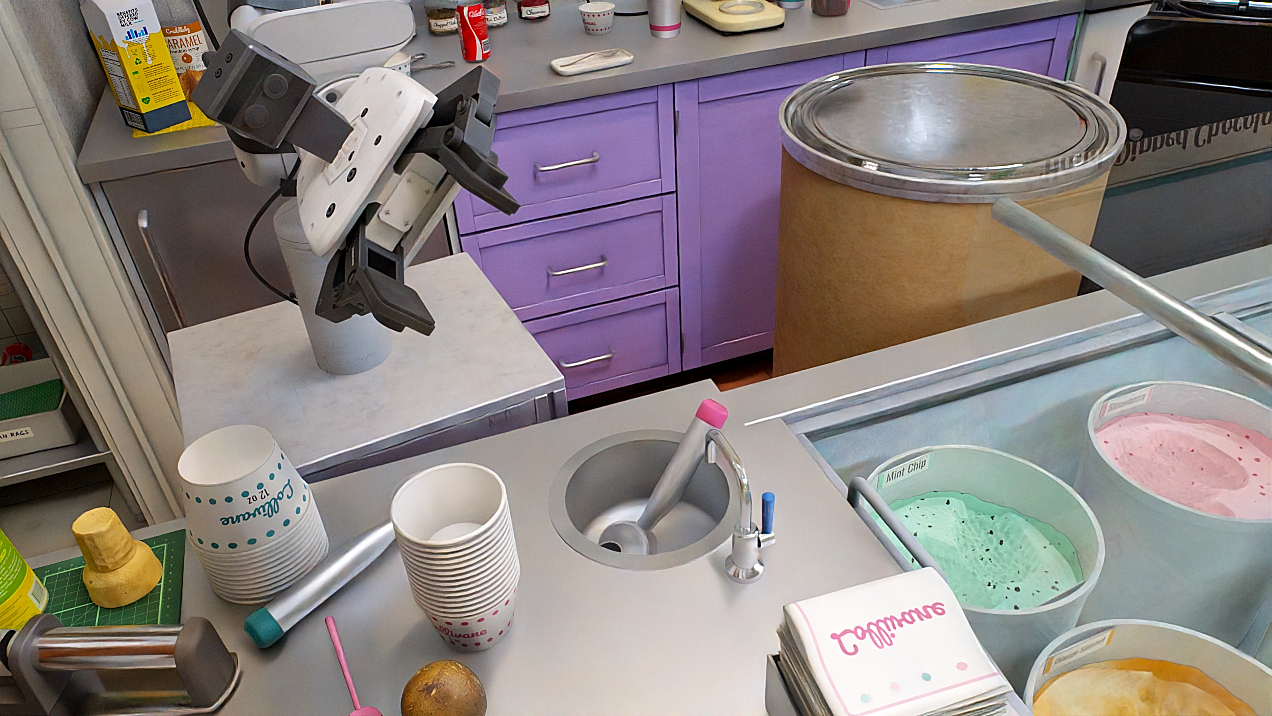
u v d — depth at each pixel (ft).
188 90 6.061
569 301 7.041
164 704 2.269
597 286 7.076
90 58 6.582
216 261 5.978
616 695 2.254
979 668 1.866
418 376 3.577
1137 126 5.815
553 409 3.612
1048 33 7.246
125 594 2.547
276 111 1.520
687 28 6.969
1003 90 5.504
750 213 7.204
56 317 5.690
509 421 3.518
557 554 2.645
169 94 5.685
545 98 6.072
